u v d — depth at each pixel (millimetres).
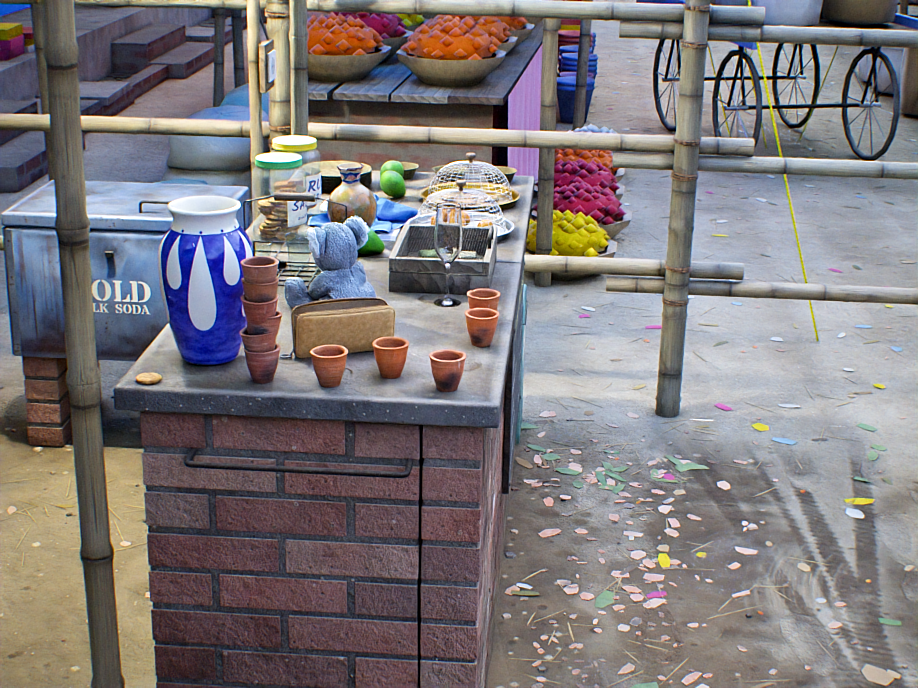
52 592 3750
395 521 2780
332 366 2710
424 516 2770
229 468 2696
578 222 6344
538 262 4890
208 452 2766
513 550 4021
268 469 2691
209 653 2902
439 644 2859
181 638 2897
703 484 4448
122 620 3627
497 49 6348
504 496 3924
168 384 2734
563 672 3446
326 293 3109
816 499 4363
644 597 3789
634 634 3614
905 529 4183
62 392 4581
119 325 4437
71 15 2478
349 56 6281
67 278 2612
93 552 2782
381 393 2713
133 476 4421
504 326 3087
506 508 4091
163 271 2763
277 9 4615
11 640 3526
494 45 6430
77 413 2694
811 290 4853
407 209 3849
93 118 4858
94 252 4369
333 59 6277
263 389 2720
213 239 2735
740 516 4245
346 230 3098
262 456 2761
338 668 2892
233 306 2779
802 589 3843
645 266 4867
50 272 4400
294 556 2818
